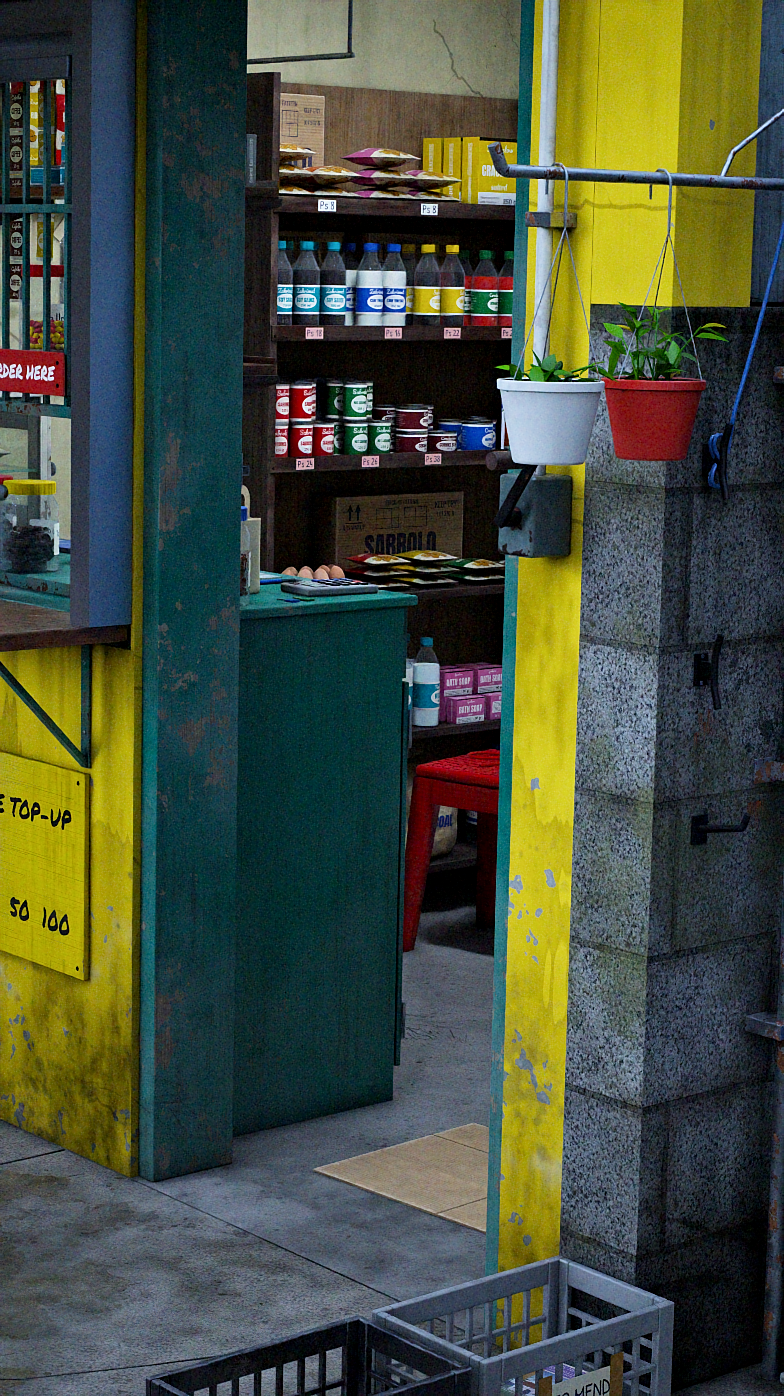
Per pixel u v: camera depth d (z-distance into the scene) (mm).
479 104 6746
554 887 3845
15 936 4905
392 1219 4538
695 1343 3889
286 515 6529
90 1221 4497
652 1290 3815
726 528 3706
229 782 4682
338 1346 3618
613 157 3639
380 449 6356
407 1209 4587
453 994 5940
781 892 3879
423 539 6693
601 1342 3631
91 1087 4783
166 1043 4670
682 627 3676
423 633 6858
